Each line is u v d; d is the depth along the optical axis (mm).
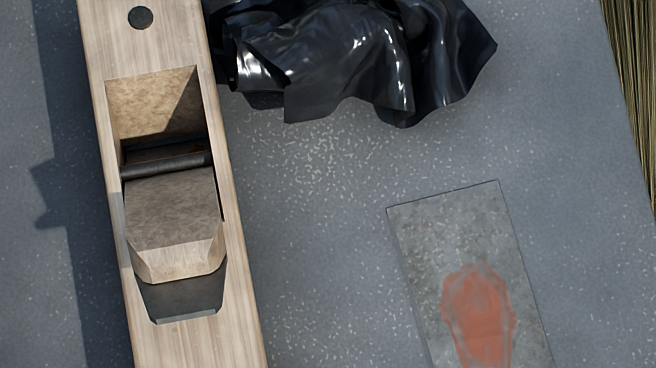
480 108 972
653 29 1809
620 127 968
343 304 940
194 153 911
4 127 969
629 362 931
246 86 915
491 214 953
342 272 945
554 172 961
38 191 958
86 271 946
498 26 986
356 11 915
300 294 942
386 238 951
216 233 838
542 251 948
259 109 972
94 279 944
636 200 956
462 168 962
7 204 956
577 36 984
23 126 969
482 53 956
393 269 946
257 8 976
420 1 953
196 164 910
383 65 928
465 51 968
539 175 961
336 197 957
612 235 951
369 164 963
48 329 937
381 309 939
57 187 959
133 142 962
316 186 959
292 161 963
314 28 904
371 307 940
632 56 1803
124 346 934
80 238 951
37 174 961
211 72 914
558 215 954
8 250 949
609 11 1794
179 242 833
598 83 976
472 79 961
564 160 963
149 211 864
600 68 978
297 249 949
